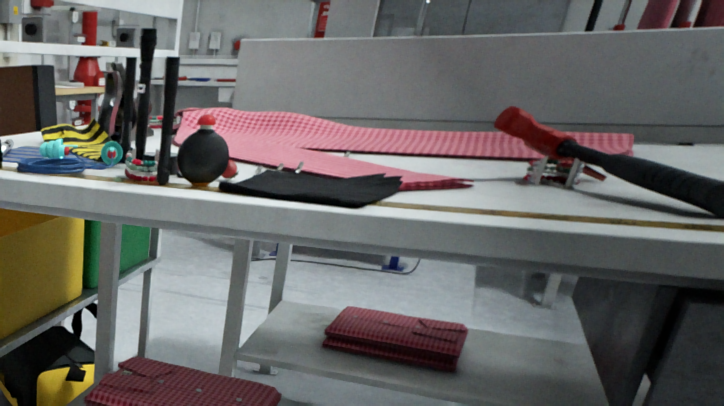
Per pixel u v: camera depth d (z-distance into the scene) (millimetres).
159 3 2014
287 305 2455
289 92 1720
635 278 699
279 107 1740
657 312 701
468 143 1279
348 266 4050
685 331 672
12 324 1709
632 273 699
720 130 1424
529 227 680
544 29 5539
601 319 887
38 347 2198
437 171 1024
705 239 637
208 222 810
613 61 1455
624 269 659
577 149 882
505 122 914
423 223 715
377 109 1651
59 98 4368
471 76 1557
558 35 1477
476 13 5680
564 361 2040
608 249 659
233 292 1983
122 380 1461
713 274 635
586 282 1030
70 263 1917
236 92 1773
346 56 1645
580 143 1231
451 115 1594
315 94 1697
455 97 1581
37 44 1514
